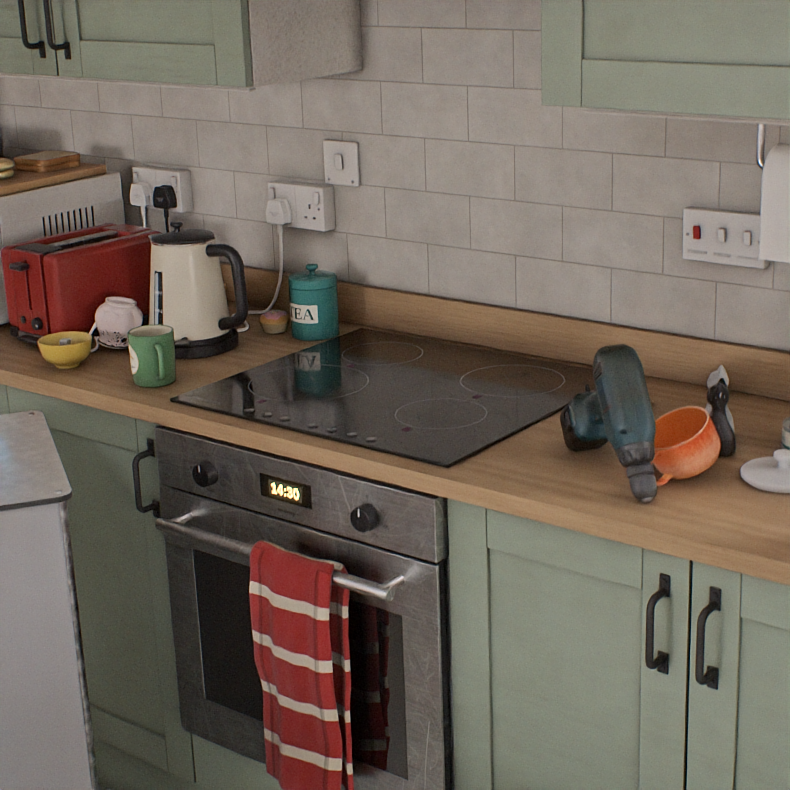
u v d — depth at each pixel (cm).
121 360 279.5
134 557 271.5
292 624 232.1
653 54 209.3
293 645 232.8
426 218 281.6
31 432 249.7
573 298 266.0
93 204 315.0
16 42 292.2
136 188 320.5
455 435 231.8
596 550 205.3
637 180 251.6
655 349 256.7
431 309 285.0
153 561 267.2
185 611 261.4
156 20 267.8
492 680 224.9
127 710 285.8
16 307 292.2
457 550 221.2
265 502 240.9
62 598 228.4
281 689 237.9
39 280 284.1
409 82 275.5
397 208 285.3
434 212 280.0
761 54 199.5
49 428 276.9
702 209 243.7
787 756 195.9
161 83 277.3
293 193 296.2
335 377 262.6
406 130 278.9
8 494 223.1
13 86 346.0
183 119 314.5
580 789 219.8
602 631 209.4
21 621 227.3
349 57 277.7
